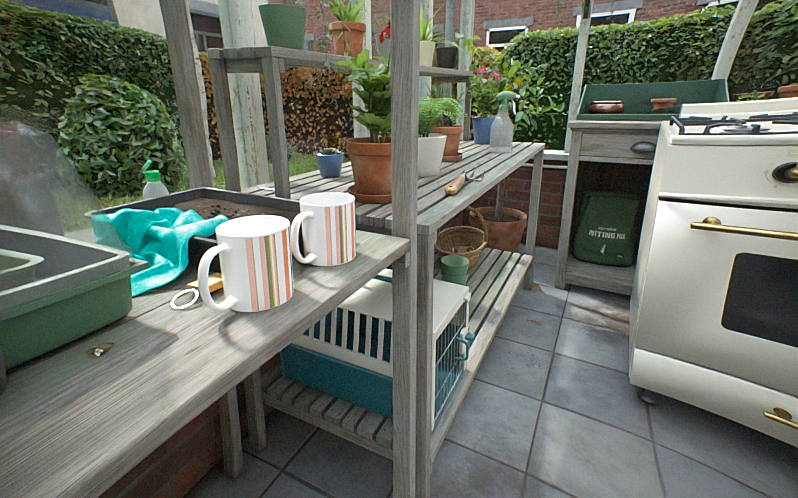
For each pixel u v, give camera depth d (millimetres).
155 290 539
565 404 1417
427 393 899
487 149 1816
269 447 1254
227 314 483
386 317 1033
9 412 364
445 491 1120
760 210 1108
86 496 304
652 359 1311
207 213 743
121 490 994
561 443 1268
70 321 422
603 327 1869
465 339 1177
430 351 884
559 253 2168
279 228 534
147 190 810
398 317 777
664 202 1192
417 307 853
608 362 1633
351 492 1118
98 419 343
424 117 1178
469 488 1129
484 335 1447
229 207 779
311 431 1306
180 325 463
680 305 1238
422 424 922
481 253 2164
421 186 1143
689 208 1169
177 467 1101
